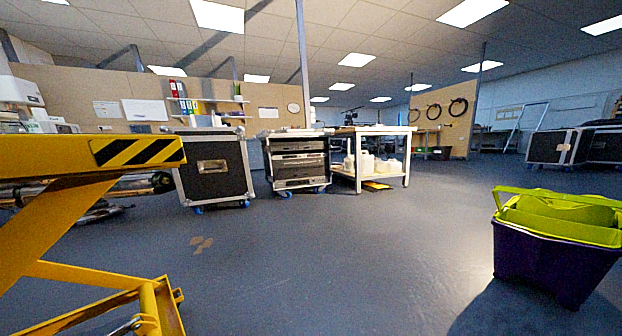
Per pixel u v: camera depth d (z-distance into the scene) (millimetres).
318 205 1452
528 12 2560
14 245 150
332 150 7377
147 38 2887
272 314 538
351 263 751
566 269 486
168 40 2959
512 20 2726
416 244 872
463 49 3576
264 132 1382
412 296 585
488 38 3204
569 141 2296
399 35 3025
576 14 2636
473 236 927
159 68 4001
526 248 536
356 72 4599
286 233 1018
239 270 731
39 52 3064
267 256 816
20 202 1232
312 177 1678
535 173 2406
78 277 413
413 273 685
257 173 3127
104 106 3022
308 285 643
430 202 1439
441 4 2354
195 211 1296
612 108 3899
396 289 614
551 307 532
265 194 1815
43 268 379
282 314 537
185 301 593
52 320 412
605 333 459
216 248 892
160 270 746
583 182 1887
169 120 3392
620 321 487
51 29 2597
